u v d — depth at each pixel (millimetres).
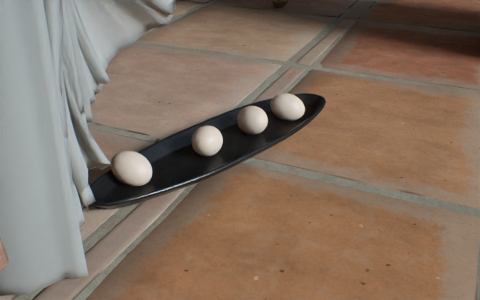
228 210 656
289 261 572
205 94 981
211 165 732
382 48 1223
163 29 1366
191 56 1174
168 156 754
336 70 1097
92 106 935
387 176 724
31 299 523
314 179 720
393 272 556
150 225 630
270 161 763
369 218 640
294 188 700
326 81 1039
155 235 612
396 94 979
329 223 632
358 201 672
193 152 765
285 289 534
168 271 558
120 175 668
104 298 524
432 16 1475
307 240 603
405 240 603
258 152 743
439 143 808
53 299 522
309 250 588
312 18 1459
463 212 651
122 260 574
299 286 538
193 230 621
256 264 568
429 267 563
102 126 867
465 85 1019
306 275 552
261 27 1380
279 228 623
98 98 966
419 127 857
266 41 1272
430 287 536
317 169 741
